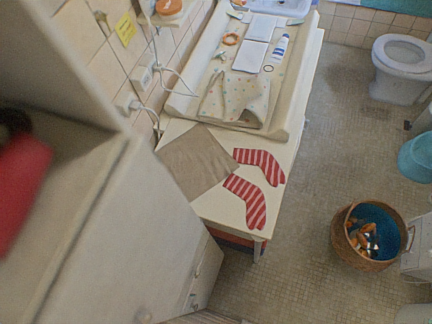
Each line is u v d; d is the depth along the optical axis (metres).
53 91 0.350
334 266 1.612
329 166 1.904
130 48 0.851
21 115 0.433
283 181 0.946
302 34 1.171
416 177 1.749
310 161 1.938
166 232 0.608
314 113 2.113
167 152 1.054
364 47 2.351
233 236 1.317
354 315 1.479
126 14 0.784
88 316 0.385
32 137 0.333
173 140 1.075
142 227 0.487
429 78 1.686
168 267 0.684
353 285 1.551
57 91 0.345
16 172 0.312
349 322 1.467
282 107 1.006
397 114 2.026
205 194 0.962
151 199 0.493
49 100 0.383
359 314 1.478
